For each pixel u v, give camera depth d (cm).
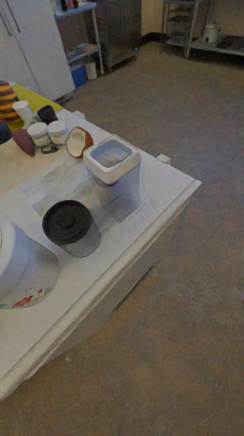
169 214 47.6
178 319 106.7
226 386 89.2
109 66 303.8
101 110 251.0
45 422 88.8
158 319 107.7
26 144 63.9
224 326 102.6
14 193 57.9
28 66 211.2
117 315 111.1
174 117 223.2
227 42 282.5
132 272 59.9
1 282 23.9
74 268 42.2
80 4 240.8
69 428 86.8
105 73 321.7
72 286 40.0
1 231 26.3
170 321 106.5
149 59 337.0
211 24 277.2
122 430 84.7
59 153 67.0
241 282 114.1
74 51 274.0
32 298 34.1
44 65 220.5
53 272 38.3
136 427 84.8
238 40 279.7
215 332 101.5
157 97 255.1
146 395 90.4
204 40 291.6
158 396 89.7
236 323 102.8
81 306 37.5
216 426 82.4
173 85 270.1
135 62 335.9
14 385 32.2
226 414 84.1
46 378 98.0
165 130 210.4
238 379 90.1
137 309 111.7
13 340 35.5
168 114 228.3
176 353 98.2
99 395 92.1
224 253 125.2
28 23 187.9
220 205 146.8
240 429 81.2
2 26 175.7
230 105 225.2
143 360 98.0
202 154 181.9
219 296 111.1
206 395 88.2
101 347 103.0
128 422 85.9
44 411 90.9
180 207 49.8
